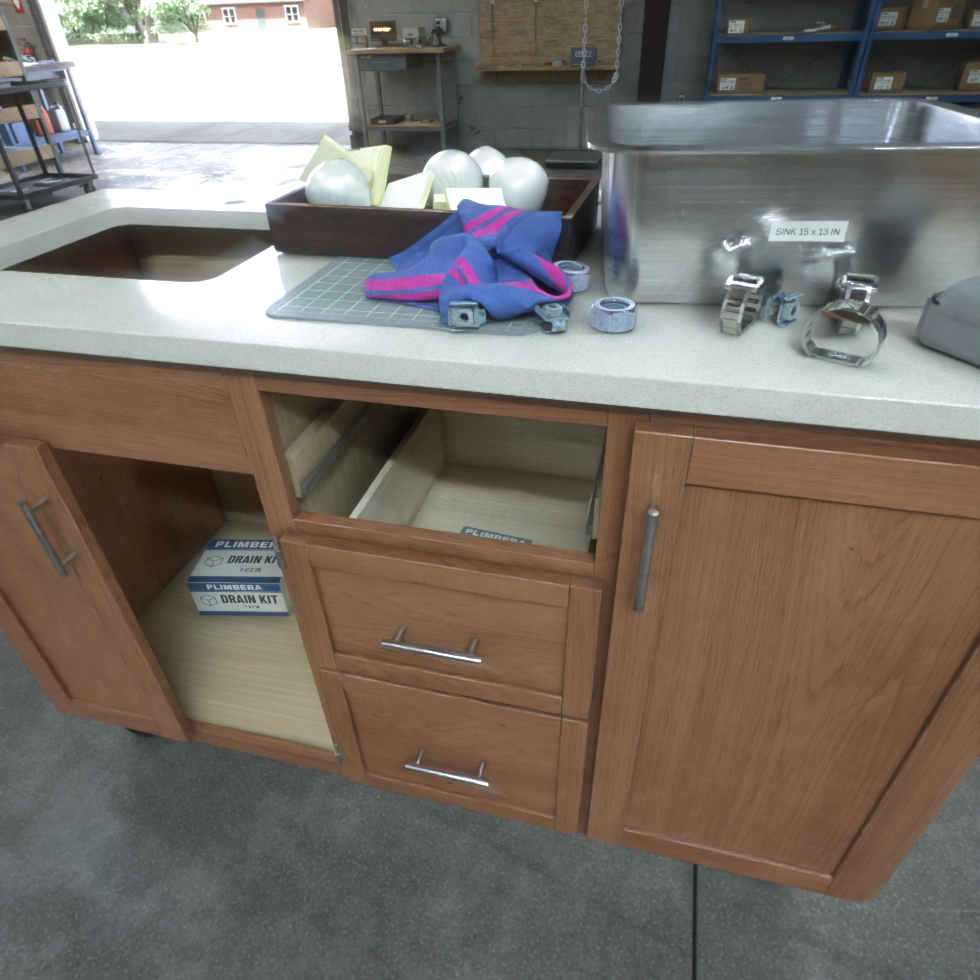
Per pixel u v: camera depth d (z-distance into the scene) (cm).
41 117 588.3
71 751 139.6
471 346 62.2
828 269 65.2
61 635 109.1
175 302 74.0
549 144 705.0
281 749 116.5
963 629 63.8
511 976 105.1
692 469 60.1
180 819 127.1
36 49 782.2
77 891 117.1
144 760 137.4
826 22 591.3
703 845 97.4
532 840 122.1
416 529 78.3
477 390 60.9
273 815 127.2
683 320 65.9
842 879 92.8
